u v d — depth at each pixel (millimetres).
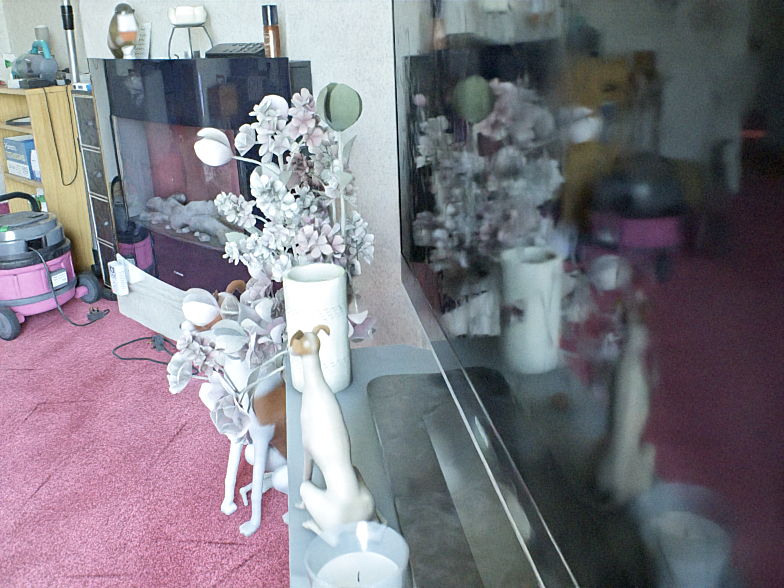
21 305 2466
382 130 1494
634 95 338
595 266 401
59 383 2132
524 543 583
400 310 1600
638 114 336
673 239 314
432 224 874
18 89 2828
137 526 1503
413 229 1020
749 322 264
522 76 496
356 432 865
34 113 2819
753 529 271
